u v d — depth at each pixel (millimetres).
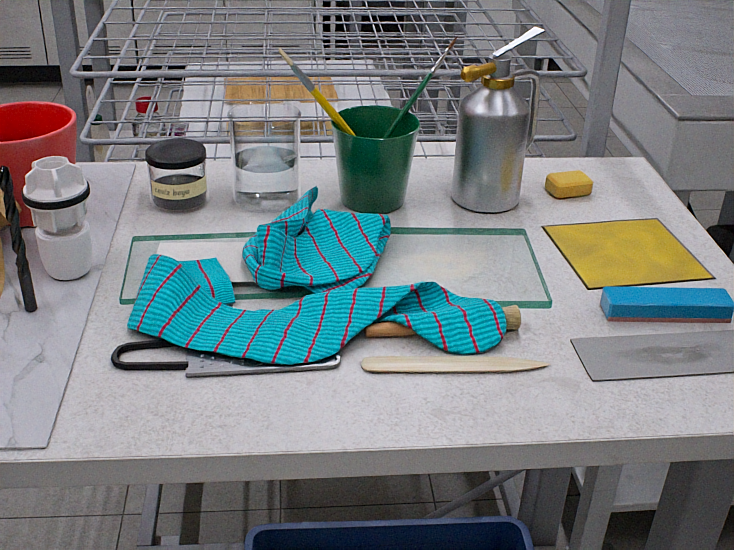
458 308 721
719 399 662
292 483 1751
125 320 727
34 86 3612
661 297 747
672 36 1414
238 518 1668
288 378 669
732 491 735
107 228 853
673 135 1128
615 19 1014
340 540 1202
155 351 693
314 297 739
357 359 692
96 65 2379
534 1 1739
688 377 684
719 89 1203
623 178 991
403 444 611
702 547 770
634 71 1253
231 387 658
